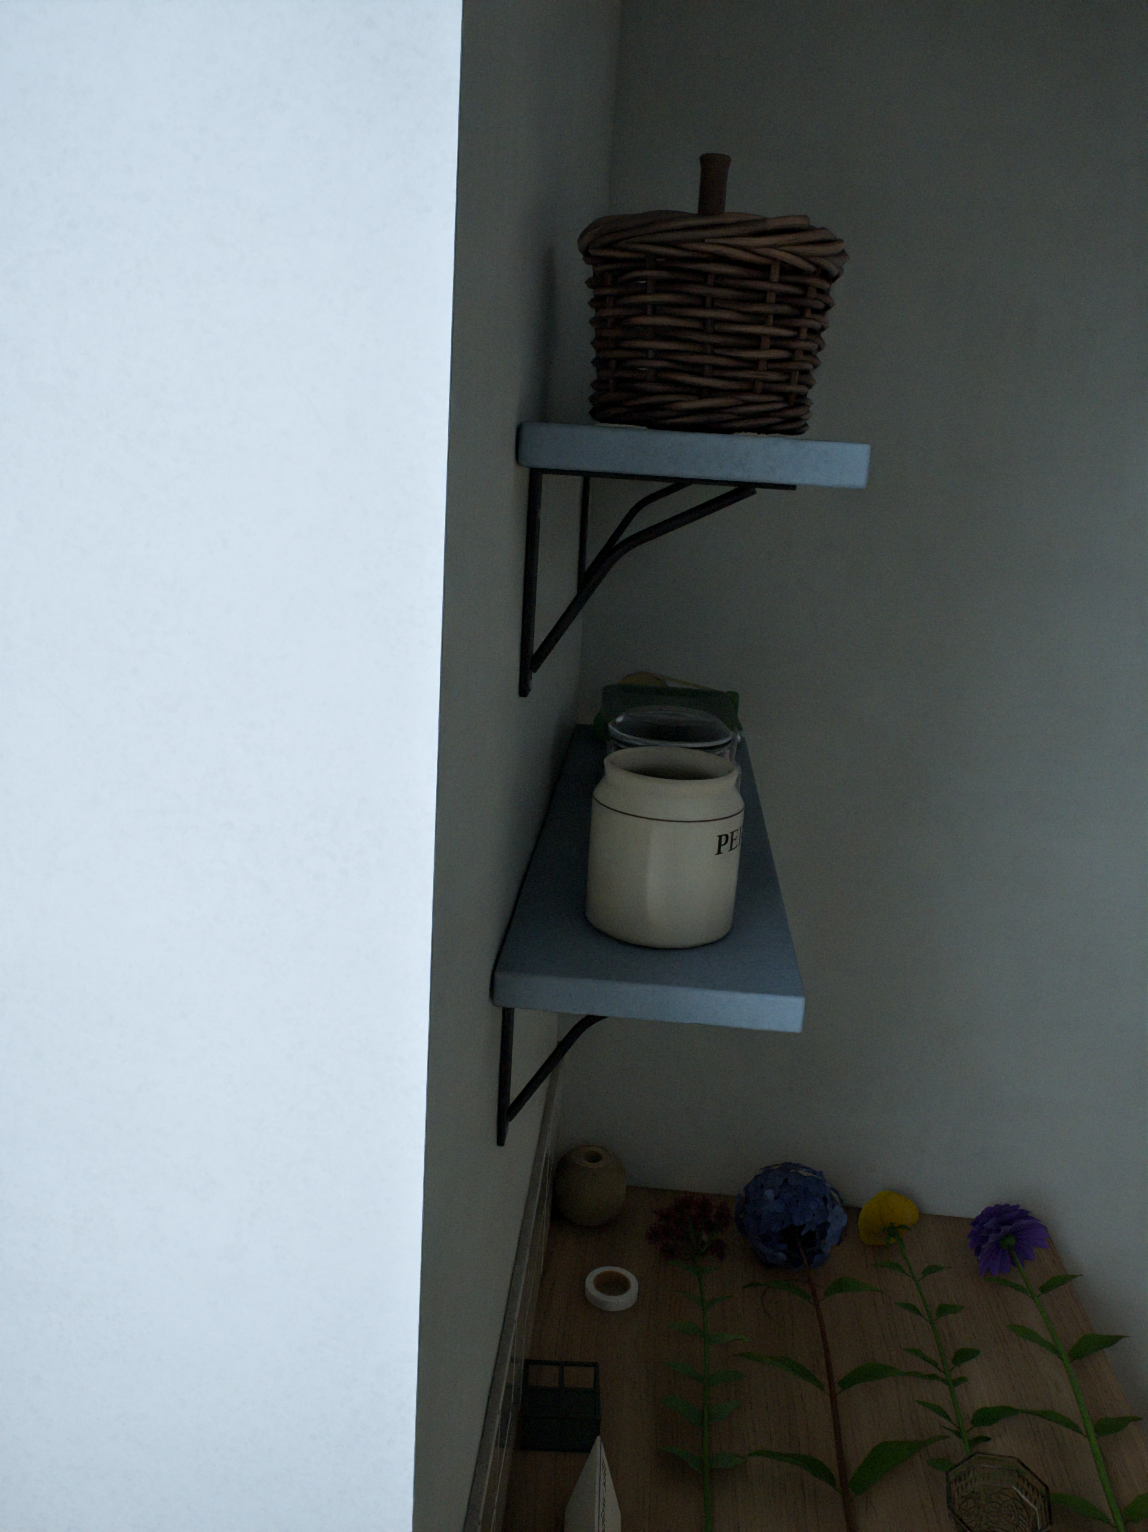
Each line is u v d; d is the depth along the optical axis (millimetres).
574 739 1312
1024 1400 1255
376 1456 596
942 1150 1531
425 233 455
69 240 464
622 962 772
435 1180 590
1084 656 1368
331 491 481
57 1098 558
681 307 715
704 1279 1404
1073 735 1391
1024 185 1253
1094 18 1212
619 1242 1458
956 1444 1194
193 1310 582
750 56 1241
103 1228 574
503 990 751
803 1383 1258
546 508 875
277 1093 550
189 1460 604
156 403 477
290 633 497
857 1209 1550
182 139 453
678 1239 1442
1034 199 1256
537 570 786
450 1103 621
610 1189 1460
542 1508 1094
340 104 446
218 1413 596
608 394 755
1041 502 1330
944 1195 1547
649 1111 1545
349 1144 554
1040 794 1410
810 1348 1308
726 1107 1537
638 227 705
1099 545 1337
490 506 598
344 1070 545
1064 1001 1471
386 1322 576
